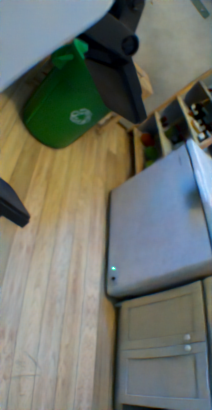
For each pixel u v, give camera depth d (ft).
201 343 3.325
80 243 5.440
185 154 5.244
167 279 4.240
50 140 5.900
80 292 4.826
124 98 0.382
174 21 6.212
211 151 7.310
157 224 4.957
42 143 6.035
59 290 4.514
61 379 3.600
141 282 4.557
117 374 4.314
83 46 4.442
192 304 3.865
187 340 3.459
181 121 9.040
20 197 4.866
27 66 0.234
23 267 4.225
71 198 5.882
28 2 0.179
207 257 3.726
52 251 4.826
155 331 4.130
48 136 5.792
